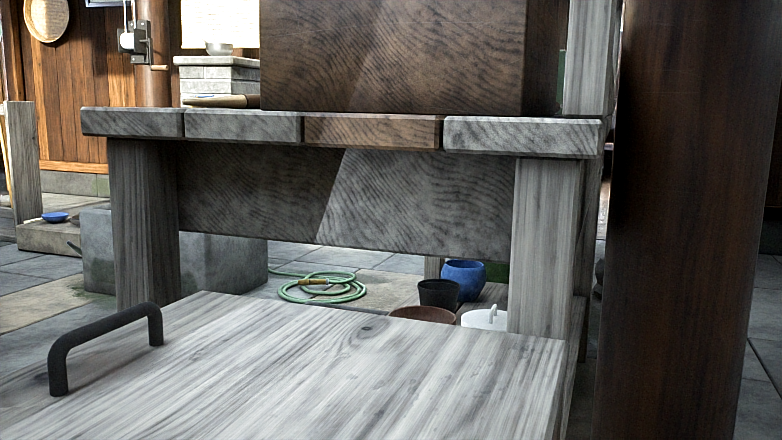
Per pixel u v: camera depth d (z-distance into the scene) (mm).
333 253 3448
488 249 677
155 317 521
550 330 608
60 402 425
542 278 602
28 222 3476
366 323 593
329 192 731
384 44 648
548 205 589
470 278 1853
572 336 1624
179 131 694
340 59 667
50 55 5222
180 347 525
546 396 450
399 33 641
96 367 480
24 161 3517
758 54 688
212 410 418
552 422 418
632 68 757
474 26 614
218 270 2482
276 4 681
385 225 714
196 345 530
